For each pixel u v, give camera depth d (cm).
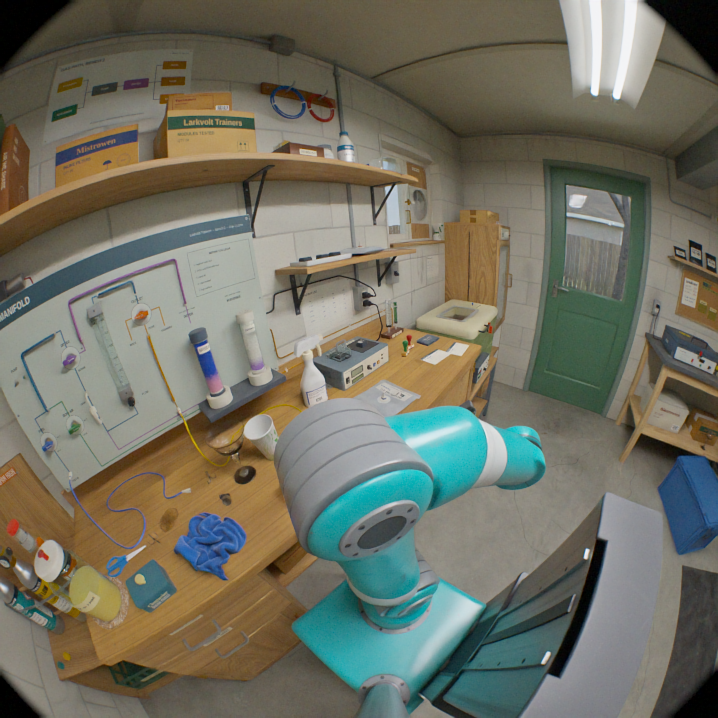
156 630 23.5
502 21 24.5
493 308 155.3
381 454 12.7
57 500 38.8
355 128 88.7
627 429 148.9
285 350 99.8
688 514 52.4
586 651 5.8
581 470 133.0
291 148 58.3
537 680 6.0
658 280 100.1
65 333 34.4
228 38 32.9
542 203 145.3
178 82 33.8
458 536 118.1
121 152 27.0
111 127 28.1
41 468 35.1
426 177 154.0
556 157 117.5
